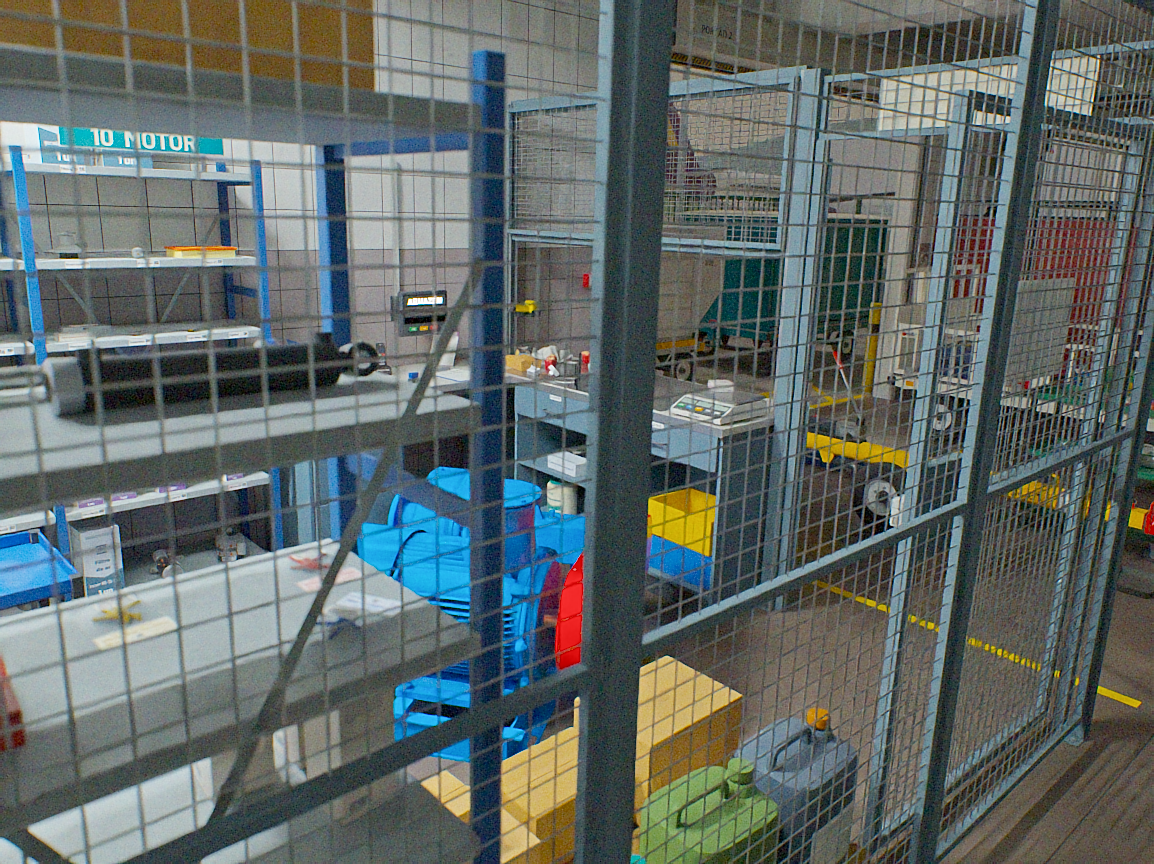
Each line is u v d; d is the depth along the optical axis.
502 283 1.080
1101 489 2.963
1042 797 2.811
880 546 1.798
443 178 4.926
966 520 2.068
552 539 3.740
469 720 1.126
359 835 1.245
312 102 0.880
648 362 1.217
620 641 1.275
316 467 0.921
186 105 0.820
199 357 1.054
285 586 1.302
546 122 5.331
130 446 0.867
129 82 0.736
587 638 1.257
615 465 1.205
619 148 1.102
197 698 1.004
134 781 0.894
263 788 1.339
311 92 0.877
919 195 8.425
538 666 2.977
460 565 3.002
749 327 9.894
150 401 1.028
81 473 0.804
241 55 0.902
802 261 3.698
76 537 3.674
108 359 0.999
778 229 3.737
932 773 2.238
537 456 1.124
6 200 0.695
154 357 0.792
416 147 1.156
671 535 4.112
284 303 4.449
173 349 4.132
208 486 3.931
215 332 3.801
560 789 2.278
